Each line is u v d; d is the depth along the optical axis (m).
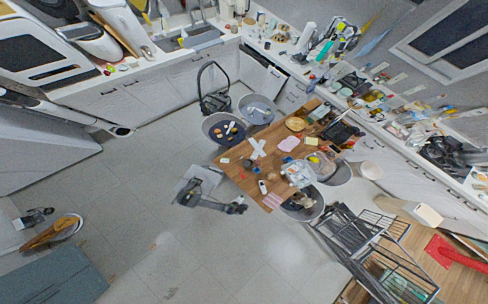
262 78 1.627
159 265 1.314
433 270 1.597
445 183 1.125
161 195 1.515
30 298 0.833
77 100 1.018
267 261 1.430
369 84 1.216
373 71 1.200
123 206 1.438
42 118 1.281
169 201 1.505
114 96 1.162
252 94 1.382
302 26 1.306
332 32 0.951
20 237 1.196
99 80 1.005
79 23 0.874
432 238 1.714
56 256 1.052
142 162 1.606
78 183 1.458
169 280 1.287
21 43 0.822
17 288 0.830
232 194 1.608
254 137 1.099
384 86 1.234
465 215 1.256
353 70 1.267
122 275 1.259
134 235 1.368
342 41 0.900
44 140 1.095
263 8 1.410
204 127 1.255
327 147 1.090
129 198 1.469
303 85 1.344
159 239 1.381
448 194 1.202
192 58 1.283
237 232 1.485
